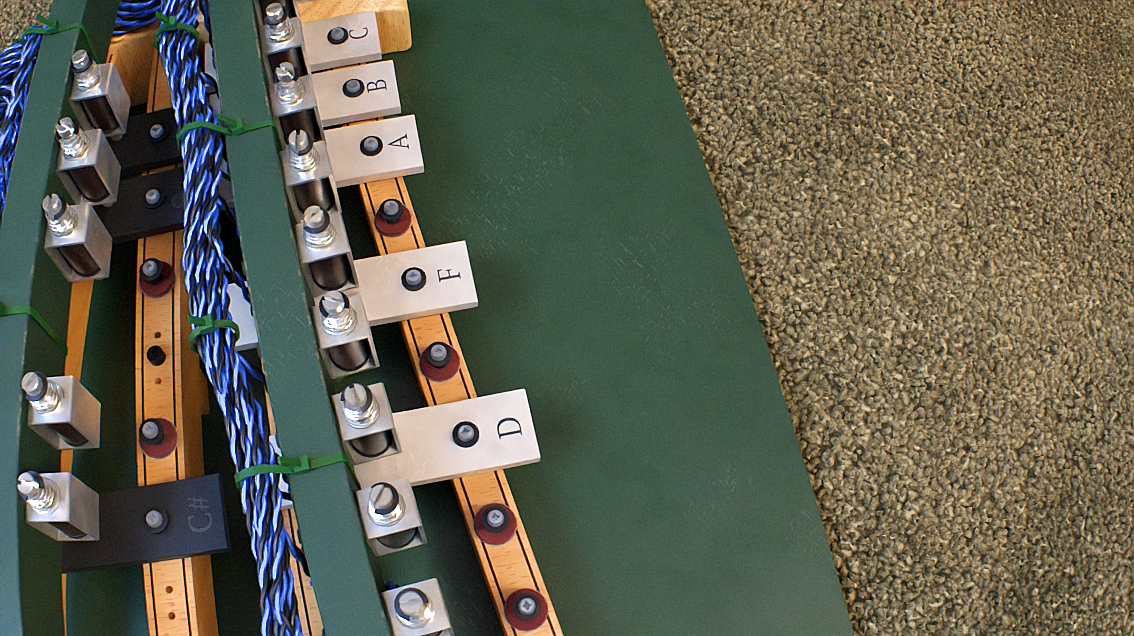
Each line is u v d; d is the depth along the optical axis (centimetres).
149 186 34.6
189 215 30.2
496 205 40.8
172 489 29.9
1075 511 38.4
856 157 45.4
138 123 35.8
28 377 25.1
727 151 44.9
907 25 49.4
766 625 34.2
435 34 44.6
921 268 43.1
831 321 41.6
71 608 32.4
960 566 37.1
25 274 27.6
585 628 33.8
